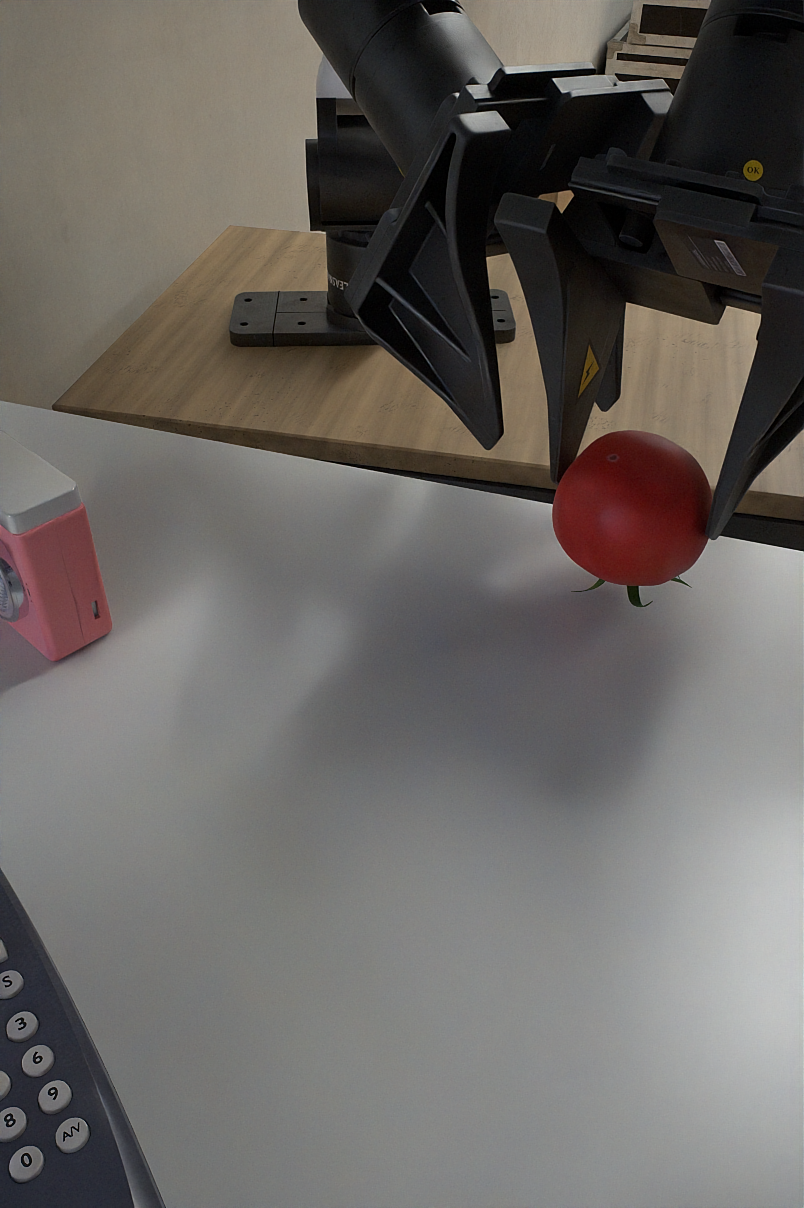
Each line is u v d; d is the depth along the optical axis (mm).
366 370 695
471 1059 282
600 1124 269
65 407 655
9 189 715
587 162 339
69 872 327
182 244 928
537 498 622
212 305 772
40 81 718
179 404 657
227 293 788
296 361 704
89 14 747
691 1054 283
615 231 386
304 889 323
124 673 396
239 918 315
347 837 338
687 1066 281
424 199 377
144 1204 235
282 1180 258
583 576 444
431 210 379
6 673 396
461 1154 263
